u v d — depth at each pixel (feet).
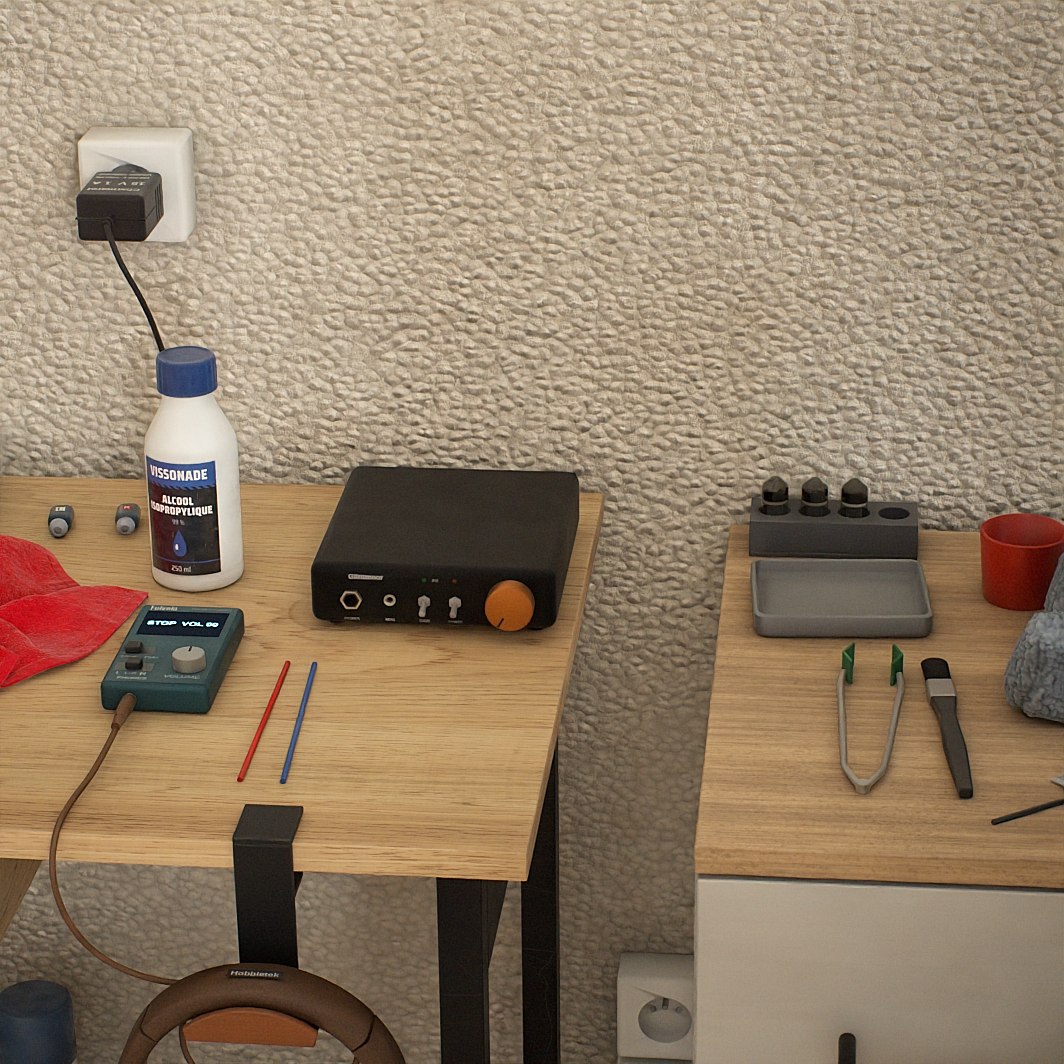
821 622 6.099
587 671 6.970
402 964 7.337
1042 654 5.659
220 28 6.454
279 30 6.442
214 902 7.324
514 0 6.363
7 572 6.154
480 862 5.198
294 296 6.680
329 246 6.625
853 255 6.506
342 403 6.769
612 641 6.932
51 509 6.533
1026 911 5.310
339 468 6.833
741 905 5.366
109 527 6.530
